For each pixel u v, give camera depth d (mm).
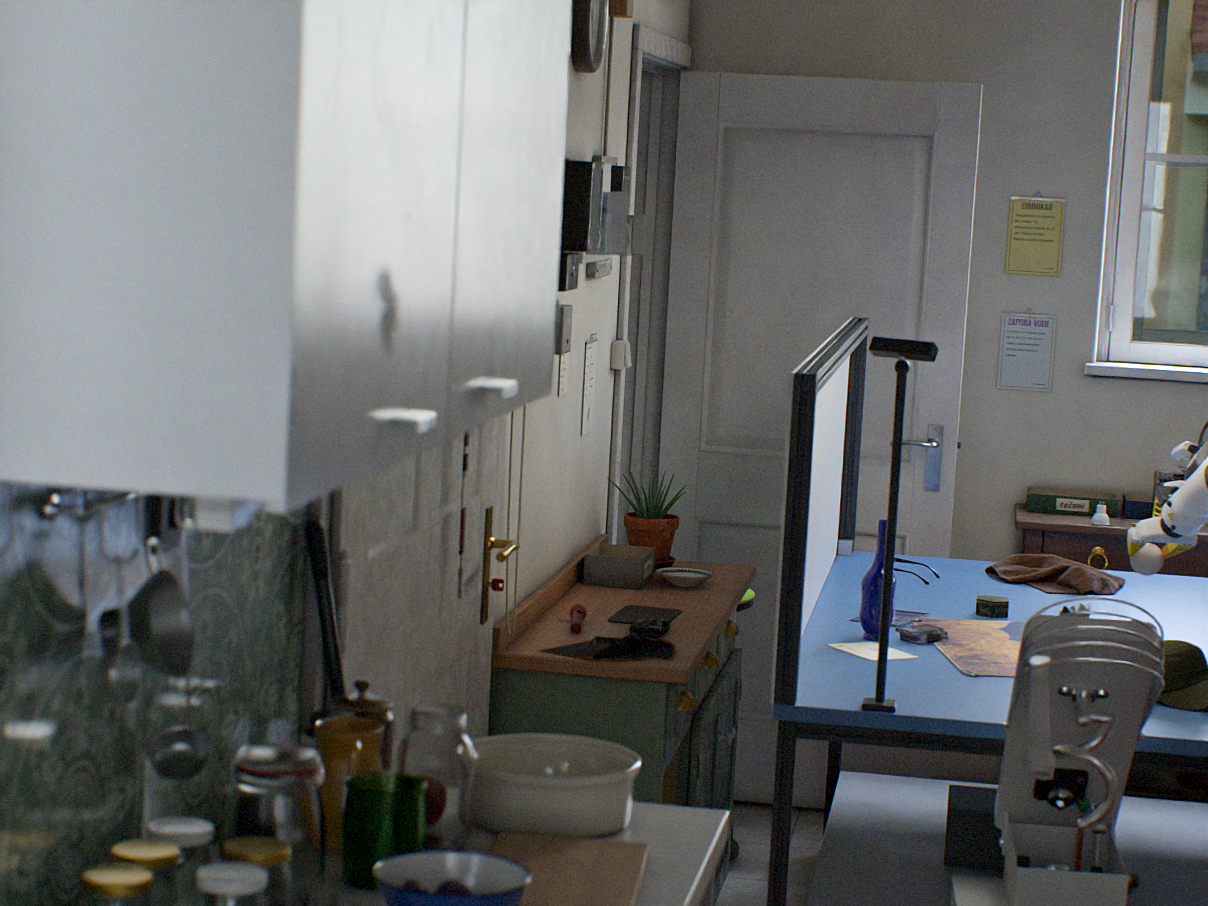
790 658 4375
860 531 6666
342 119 2134
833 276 6612
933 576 5912
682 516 6760
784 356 6662
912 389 6610
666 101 6693
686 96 6633
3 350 2068
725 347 6691
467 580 4210
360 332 2245
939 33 6683
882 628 4375
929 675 4718
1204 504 4911
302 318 2055
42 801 2428
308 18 2010
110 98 2028
